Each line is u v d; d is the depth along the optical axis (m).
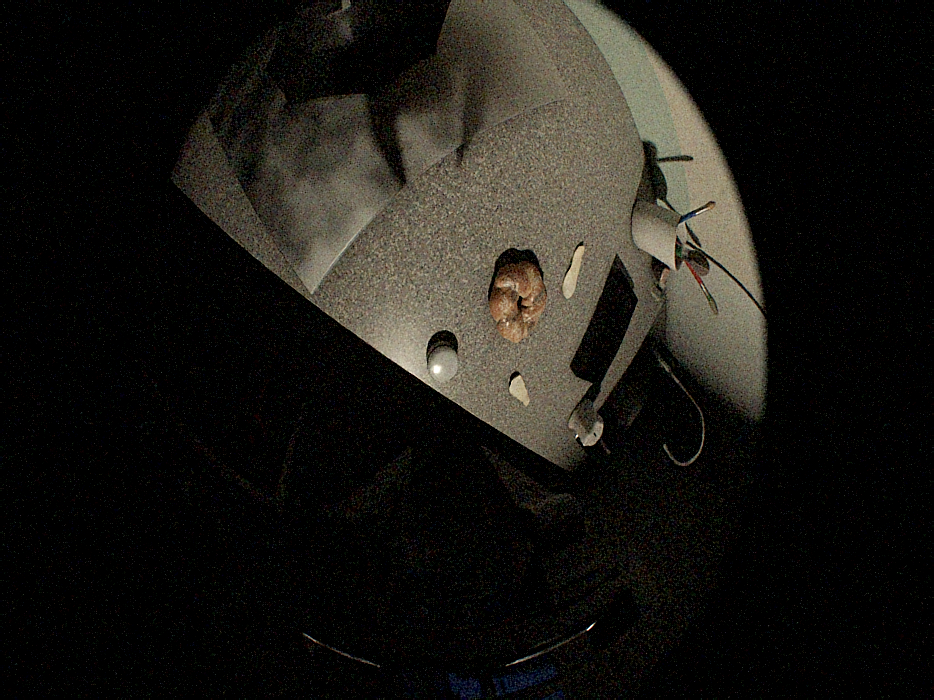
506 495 0.083
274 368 0.980
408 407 1.508
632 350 0.421
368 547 0.082
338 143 0.130
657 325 0.413
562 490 1.029
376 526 0.068
